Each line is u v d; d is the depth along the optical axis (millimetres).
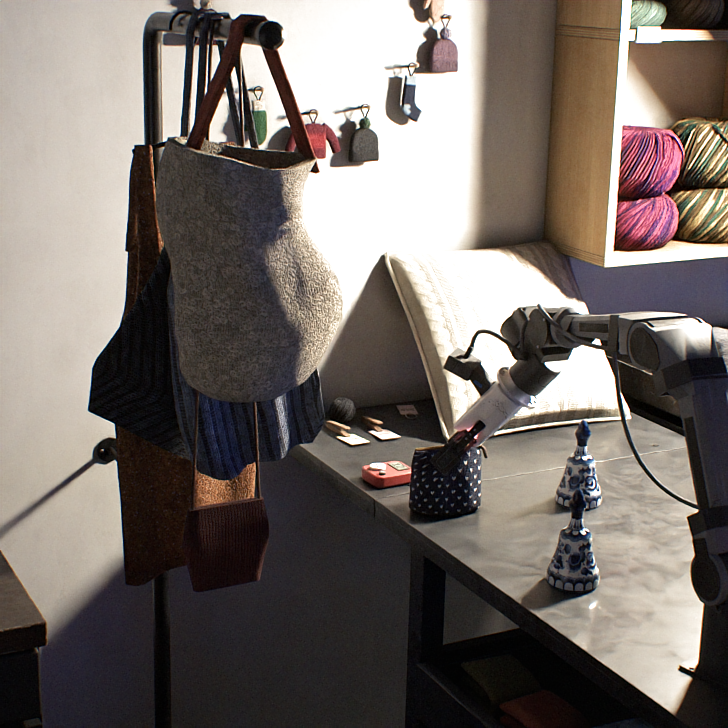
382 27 2447
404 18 2462
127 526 2006
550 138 2656
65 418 2360
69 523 2411
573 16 2553
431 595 2071
